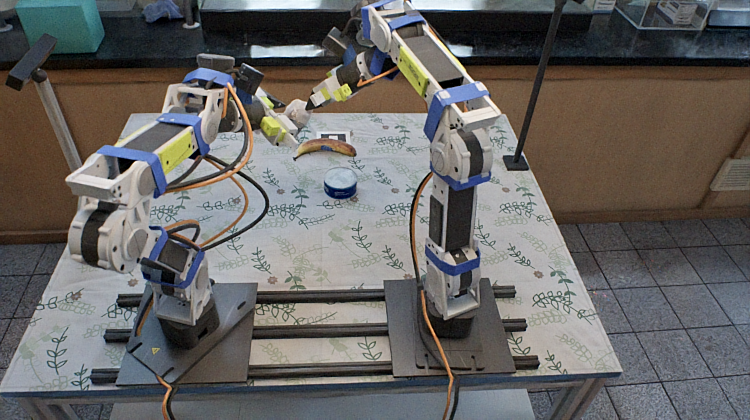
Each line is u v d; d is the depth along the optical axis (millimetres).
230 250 1195
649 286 2104
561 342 1051
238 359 962
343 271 1164
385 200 1344
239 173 872
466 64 1734
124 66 1623
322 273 1157
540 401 1717
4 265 2034
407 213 1312
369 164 1451
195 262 868
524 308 1110
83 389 932
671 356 1863
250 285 1090
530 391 1743
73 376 949
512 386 1038
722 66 1829
